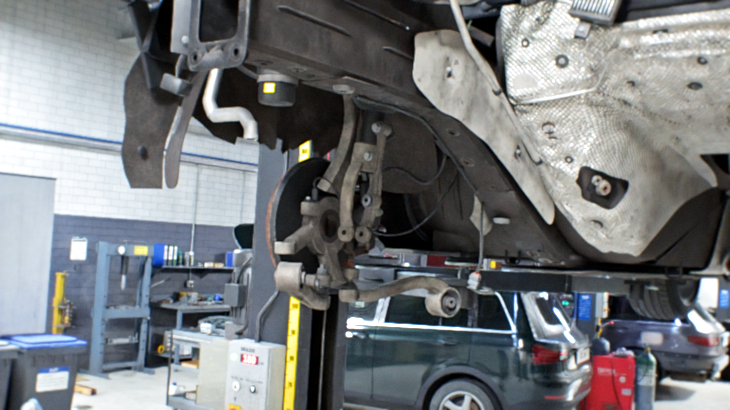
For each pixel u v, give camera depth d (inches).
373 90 65.60
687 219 97.04
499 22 80.59
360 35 62.94
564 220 89.23
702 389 486.96
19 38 394.68
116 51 438.53
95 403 348.11
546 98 78.48
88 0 424.47
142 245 430.88
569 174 82.30
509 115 77.11
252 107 81.75
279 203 76.00
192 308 445.00
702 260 106.04
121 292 443.47
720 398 457.55
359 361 320.00
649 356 357.22
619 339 460.57
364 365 318.89
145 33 68.98
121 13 440.68
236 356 125.53
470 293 98.86
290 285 68.35
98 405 344.47
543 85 78.12
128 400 358.30
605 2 69.90
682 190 91.96
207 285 492.31
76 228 420.97
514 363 293.07
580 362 312.85
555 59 77.15
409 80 68.34
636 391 357.91
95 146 424.62
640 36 72.34
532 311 301.35
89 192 426.72
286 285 68.41
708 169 92.15
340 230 77.10
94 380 401.30
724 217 106.55
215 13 56.69
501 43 80.76
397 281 85.54
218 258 499.01
